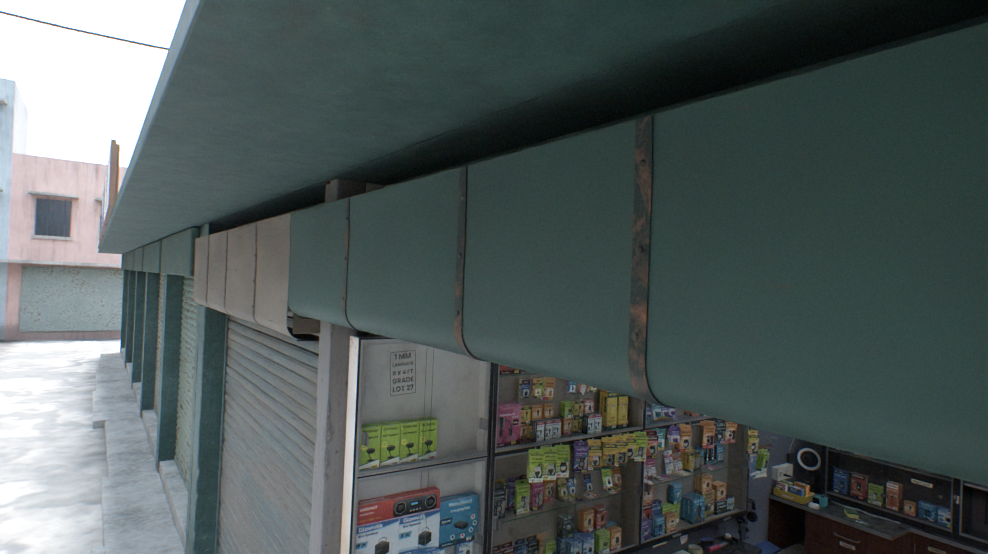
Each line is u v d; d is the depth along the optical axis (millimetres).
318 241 2116
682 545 3682
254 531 3779
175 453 7349
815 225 658
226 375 4775
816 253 656
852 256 625
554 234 1026
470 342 1253
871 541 3685
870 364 607
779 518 4284
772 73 1028
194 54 1051
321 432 2361
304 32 934
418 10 841
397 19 873
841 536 3797
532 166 1083
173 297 7302
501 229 1162
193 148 1860
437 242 1376
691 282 791
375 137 1609
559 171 1019
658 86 1114
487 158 1790
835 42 894
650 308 847
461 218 1286
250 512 3893
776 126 697
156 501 6343
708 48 932
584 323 956
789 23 837
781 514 4299
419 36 930
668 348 818
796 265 674
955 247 552
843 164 636
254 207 3460
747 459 3815
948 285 555
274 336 3604
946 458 562
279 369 3440
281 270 2519
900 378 584
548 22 862
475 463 2705
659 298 834
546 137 1531
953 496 3592
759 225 713
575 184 984
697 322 781
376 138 1620
